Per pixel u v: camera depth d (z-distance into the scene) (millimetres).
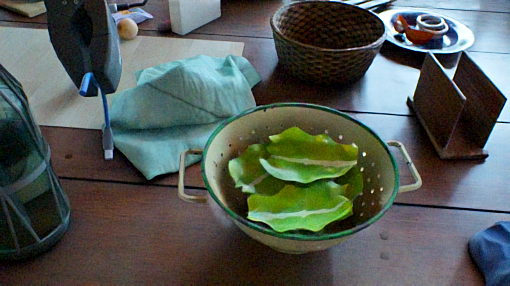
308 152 491
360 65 710
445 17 923
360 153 499
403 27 869
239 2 997
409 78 764
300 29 833
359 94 720
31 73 733
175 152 575
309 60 692
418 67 795
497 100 567
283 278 451
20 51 788
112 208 515
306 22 831
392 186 429
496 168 593
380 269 463
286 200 452
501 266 449
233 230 496
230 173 467
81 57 474
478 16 983
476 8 1016
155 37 848
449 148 607
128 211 512
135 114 610
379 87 738
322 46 833
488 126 587
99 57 477
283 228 411
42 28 863
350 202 433
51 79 721
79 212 509
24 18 896
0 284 435
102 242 477
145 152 568
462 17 975
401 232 502
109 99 683
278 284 445
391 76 767
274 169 474
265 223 413
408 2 1030
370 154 486
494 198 549
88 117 646
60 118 642
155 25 892
